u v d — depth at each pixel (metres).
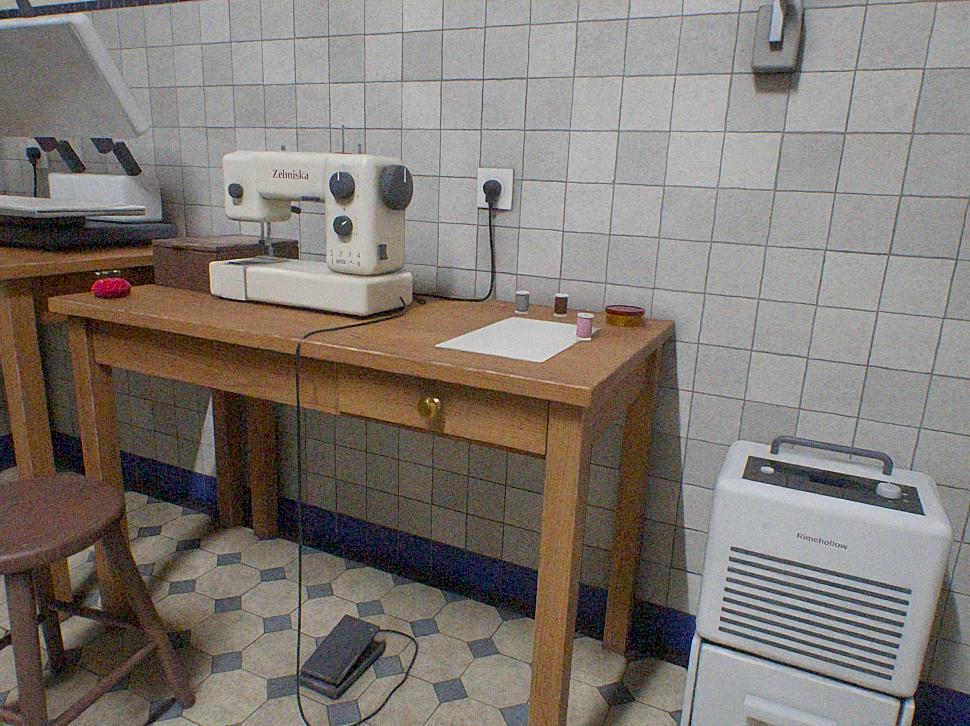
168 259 1.492
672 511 1.465
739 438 1.371
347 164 1.209
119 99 1.510
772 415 1.334
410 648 1.502
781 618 1.121
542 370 0.959
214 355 1.223
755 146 1.245
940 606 1.279
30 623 1.007
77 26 1.403
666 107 1.296
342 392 1.105
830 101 1.181
